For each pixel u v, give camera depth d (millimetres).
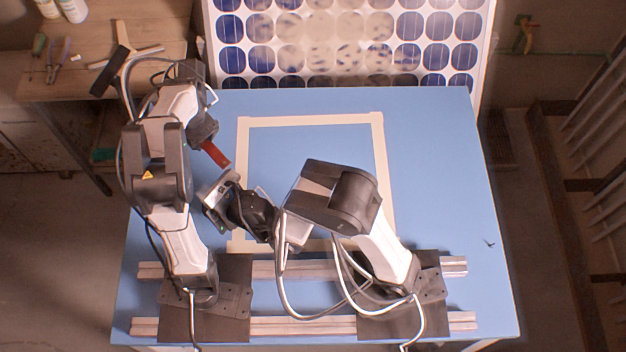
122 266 1103
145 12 1630
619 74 1915
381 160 1238
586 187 2049
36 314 1864
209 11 1431
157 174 709
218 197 966
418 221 1155
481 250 1118
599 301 1848
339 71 1537
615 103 1807
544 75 2127
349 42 1488
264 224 937
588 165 2175
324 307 1057
